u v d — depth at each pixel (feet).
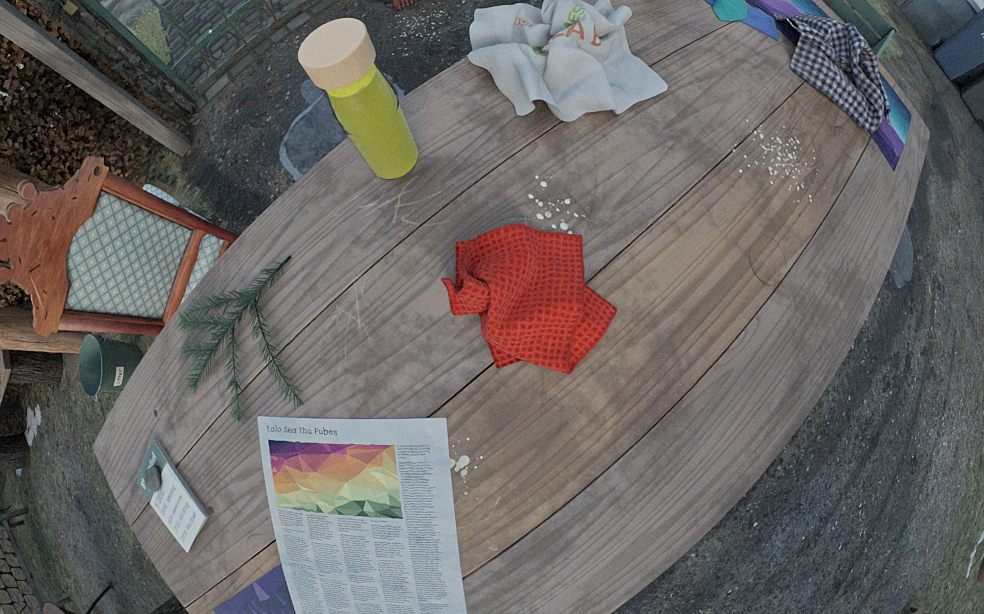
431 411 1.217
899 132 1.422
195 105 4.075
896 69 4.594
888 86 1.486
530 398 1.223
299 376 1.229
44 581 2.799
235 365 1.231
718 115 1.375
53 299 1.241
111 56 2.176
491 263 1.169
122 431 1.177
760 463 1.185
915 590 3.011
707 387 1.226
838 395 3.632
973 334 3.717
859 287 1.277
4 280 0.806
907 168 1.387
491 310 1.104
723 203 1.317
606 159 1.335
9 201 1.360
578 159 1.334
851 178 1.354
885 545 3.257
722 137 1.359
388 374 1.232
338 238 1.294
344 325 1.253
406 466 1.187
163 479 1.123
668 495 1.176
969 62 3.752
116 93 2.345
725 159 1.344
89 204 1.388
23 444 3.188
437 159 1.333
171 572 1.083
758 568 3.349
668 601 3.329
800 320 1.257
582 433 1.208
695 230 1.301
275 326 1.252
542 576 1.138
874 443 3.524
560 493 1.181
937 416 3.529
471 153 1.336
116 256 1.804
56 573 2.911
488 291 1.106
